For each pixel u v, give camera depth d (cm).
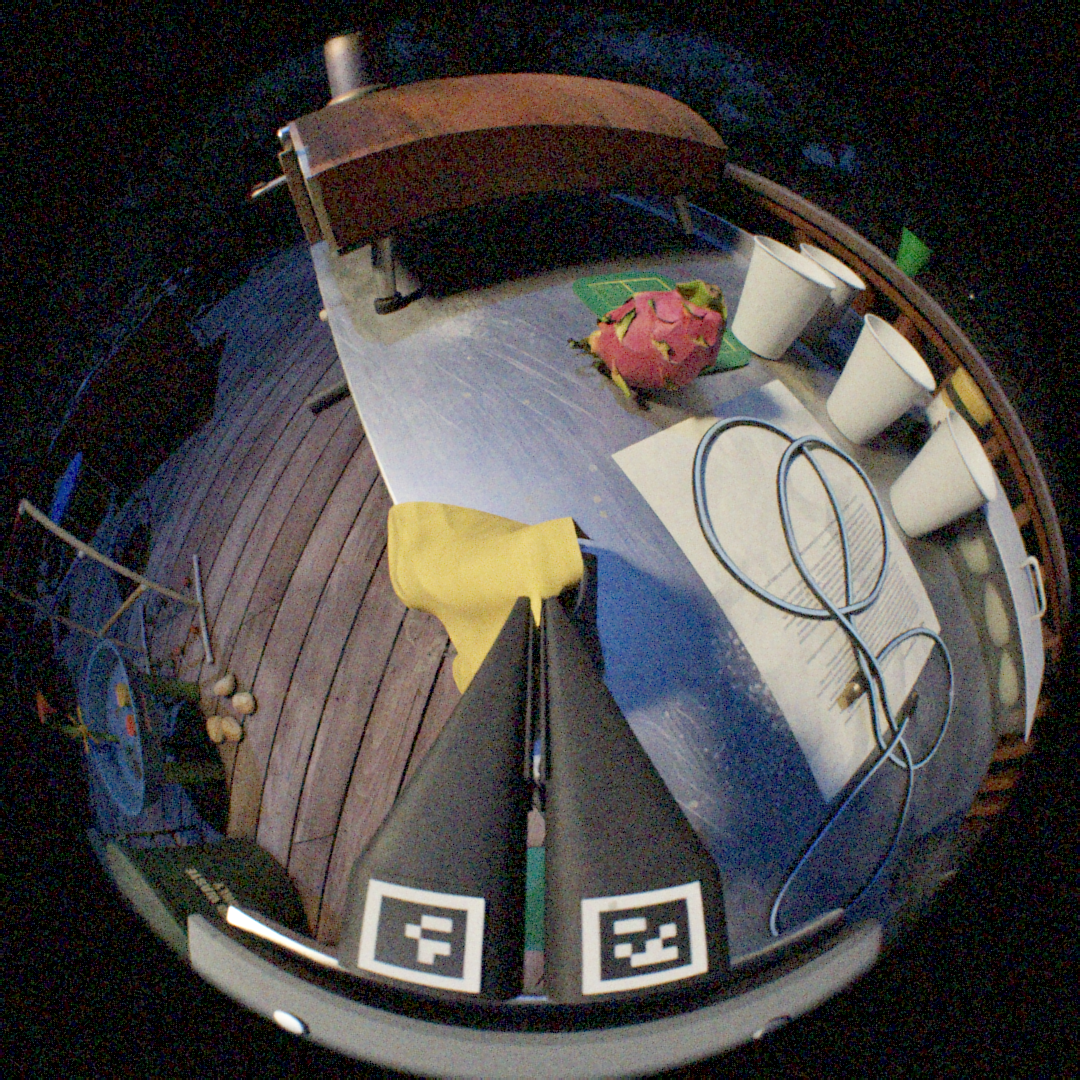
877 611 19.7
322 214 19.3
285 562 117.9
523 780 6.0
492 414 26.8
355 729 96.6
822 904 10.8
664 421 26.2
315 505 126.2
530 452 25.3
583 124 19.5
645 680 19.5
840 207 227.2
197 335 206.5
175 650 99.7
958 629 17.9
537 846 82.8
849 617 19.2
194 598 112.7
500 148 20.5
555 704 7.2
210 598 112.7
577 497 23.9
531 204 47.2
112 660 62.7
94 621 106.2
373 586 113.8
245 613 111.2
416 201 22.9
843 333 33.4
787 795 15.8
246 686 100.3
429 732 96.8
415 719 98.2
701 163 26.2
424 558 17.8
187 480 137.0
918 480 18.8
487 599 12.7
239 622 109.2
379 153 16.4
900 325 35.2
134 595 77.7
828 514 22.9
